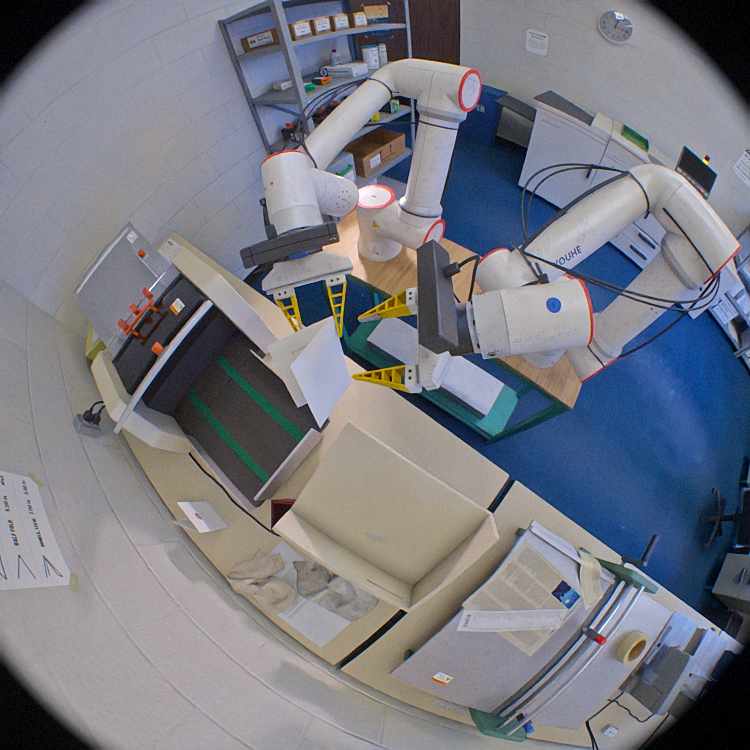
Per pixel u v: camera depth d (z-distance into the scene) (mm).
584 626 410
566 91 1394
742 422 1124
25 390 452
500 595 499
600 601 431
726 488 997
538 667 388
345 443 537
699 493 1101
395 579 533
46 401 539
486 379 1416
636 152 1011
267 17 616
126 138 694
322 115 1338
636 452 1368
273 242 329
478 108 2099
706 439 1229
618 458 1384
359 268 921
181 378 752
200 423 764
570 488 1386
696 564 867
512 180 2275
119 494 614
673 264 272
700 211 178
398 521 529
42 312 772
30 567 167
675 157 1018
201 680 273
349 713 374
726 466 1069
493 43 1351
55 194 555
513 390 1496
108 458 693
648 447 1357
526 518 657
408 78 406
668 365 1510
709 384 1365
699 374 1420
